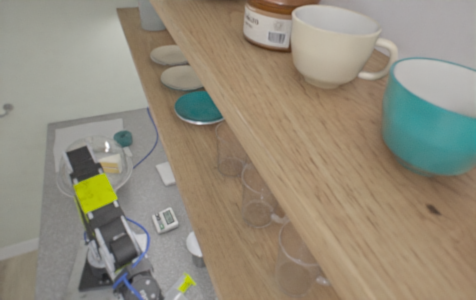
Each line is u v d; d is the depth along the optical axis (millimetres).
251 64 356
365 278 164
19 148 1578
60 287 957
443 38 352
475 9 318
